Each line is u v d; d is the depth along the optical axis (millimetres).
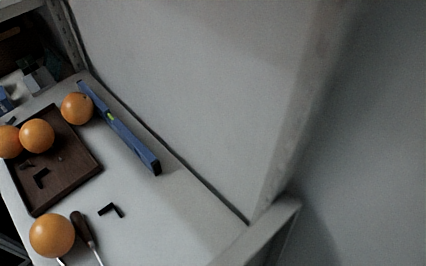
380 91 224
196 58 414
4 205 1291
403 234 296
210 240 598
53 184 663
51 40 1290
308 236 478
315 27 217
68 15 797
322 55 229
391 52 196
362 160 287
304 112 290
